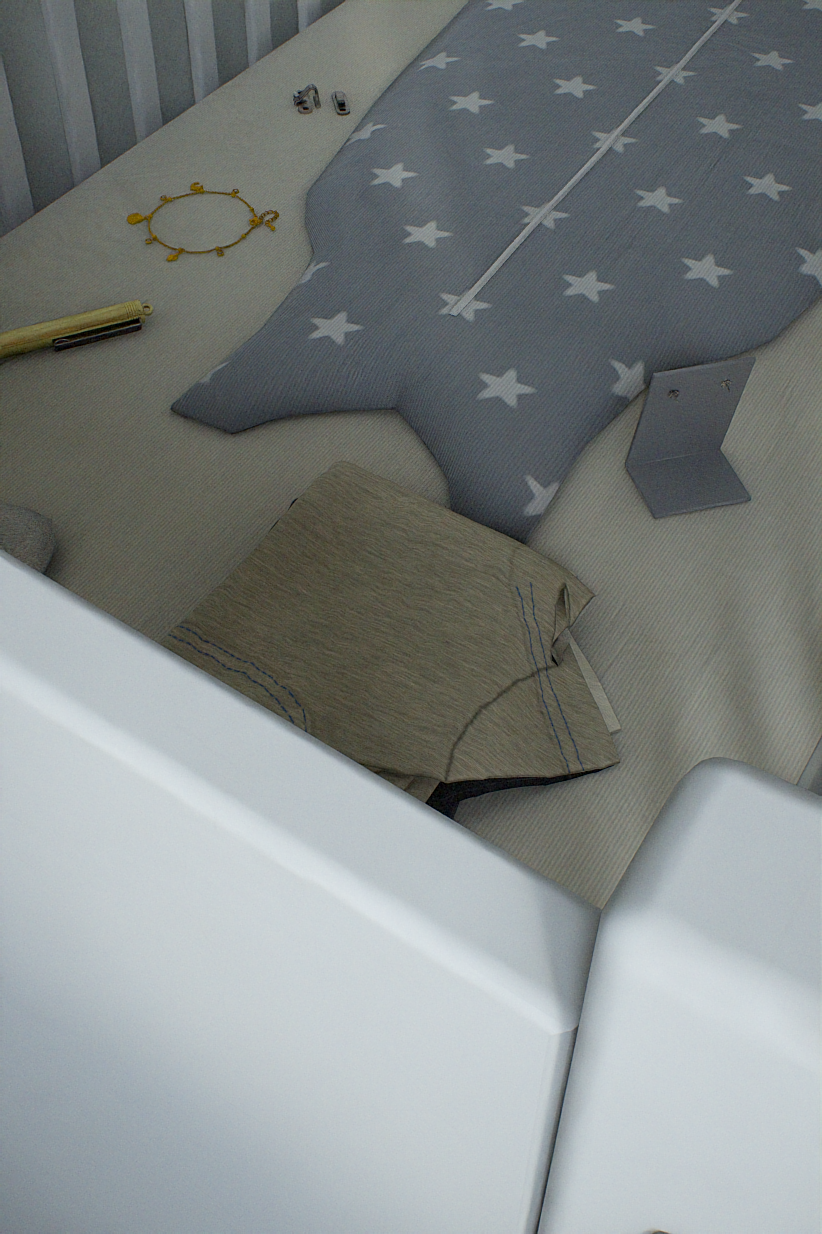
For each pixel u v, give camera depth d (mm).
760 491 688
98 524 668
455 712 562
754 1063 121
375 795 160
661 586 644
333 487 625
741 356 760
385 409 723
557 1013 148
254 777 160
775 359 759
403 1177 201
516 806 561
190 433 714
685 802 130
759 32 969
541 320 744
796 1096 120
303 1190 231
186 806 160
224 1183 254
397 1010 165
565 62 936
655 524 672
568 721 582
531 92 909
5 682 165
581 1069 140
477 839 159
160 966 198
